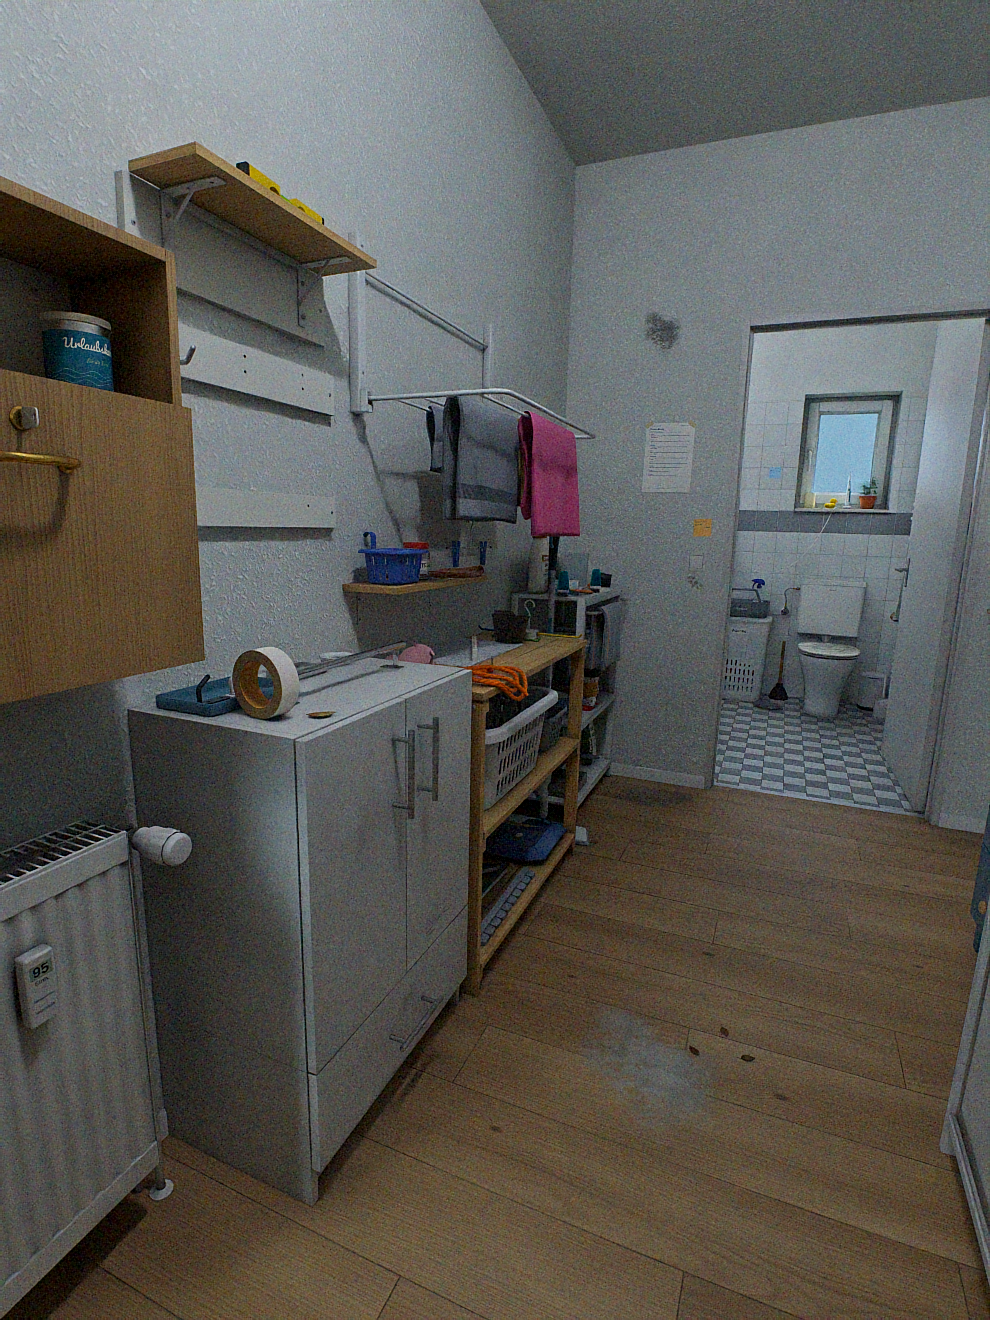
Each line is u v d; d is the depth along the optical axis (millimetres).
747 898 2213
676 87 2374
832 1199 1196
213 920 1137
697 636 3063
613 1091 1430
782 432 4752
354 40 1493
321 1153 1139
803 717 4452
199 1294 1019
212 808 1092
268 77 1275
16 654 748
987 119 2354
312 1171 1154
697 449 2930
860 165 2527
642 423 3002
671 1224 1149
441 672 1482
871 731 4163
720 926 2051
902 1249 1108
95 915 958
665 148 2766
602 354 3020
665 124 2599
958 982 1802
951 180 2426
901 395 4477
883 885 2310
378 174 1629
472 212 2093
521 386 2599
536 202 2558
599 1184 1220
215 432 1252
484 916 1927
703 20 2047
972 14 1967
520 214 2432
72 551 797
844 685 4435
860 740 3973
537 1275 1063
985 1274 1067
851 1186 1221
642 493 3053
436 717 1297
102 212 1005
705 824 2775
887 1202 1190
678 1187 1217
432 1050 1534
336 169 1486
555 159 2696
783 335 4653
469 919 1679
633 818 2818
